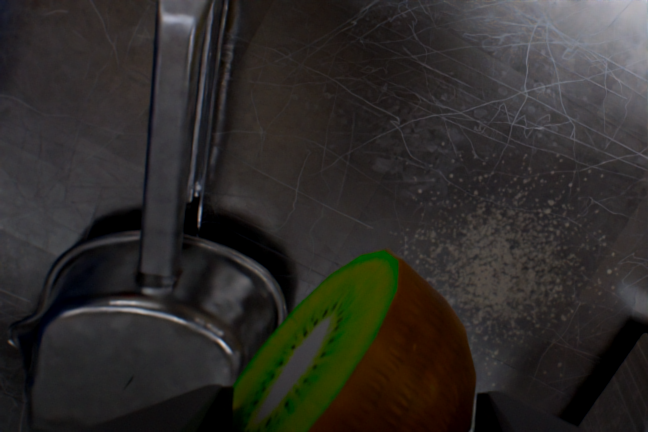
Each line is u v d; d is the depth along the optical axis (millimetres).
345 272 187
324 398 148
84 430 130
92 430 130
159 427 134
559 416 500
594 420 474
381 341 150
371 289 168
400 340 153
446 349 160
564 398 498
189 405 151
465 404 163
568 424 151
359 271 181
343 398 145
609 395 474
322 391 151
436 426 155
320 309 182
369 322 157
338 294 180
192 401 154
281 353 180
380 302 160
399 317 155
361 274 179
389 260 173
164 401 153
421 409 153
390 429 148
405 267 167
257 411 167
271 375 175
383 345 150
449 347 161
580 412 501
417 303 160
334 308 176
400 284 160
